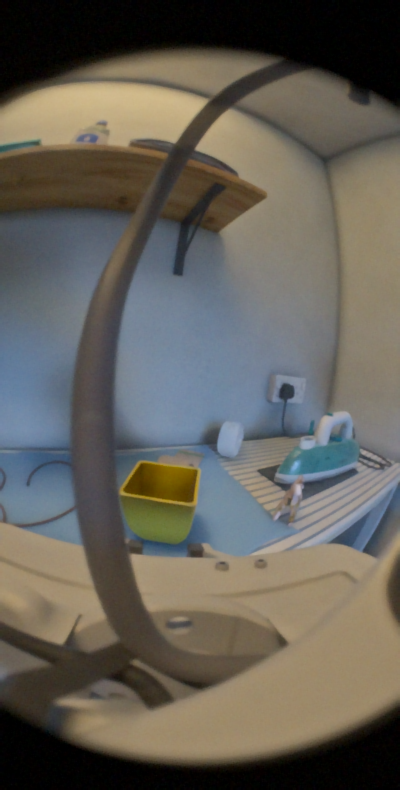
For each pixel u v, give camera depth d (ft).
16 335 1.283
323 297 2.407
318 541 0.905
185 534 0.780
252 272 1.936
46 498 0.974
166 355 1.824
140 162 0.747
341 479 1.478
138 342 1.704
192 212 1.348
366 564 0.210
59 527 0.806
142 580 0.215
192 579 0.232
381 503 1.808
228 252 1.786
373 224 1.708
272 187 1.730
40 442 1.550
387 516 1.880
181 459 1.553
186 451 1.846
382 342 2.068
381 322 2.038
